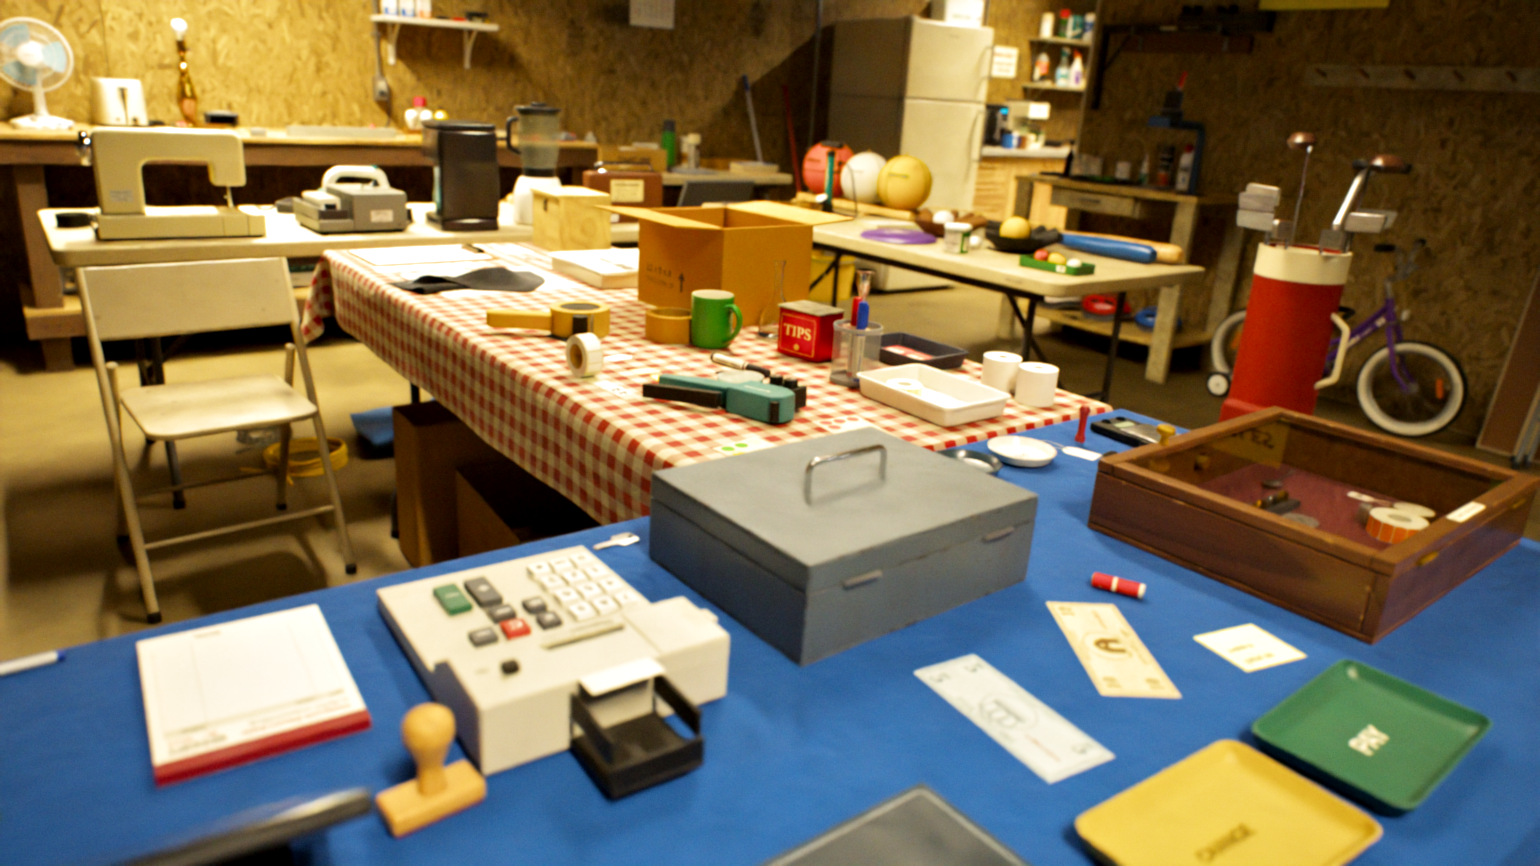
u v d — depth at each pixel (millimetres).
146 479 2978
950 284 6923
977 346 5221
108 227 2539
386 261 2470
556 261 2502
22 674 770
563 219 2707
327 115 4830
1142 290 5314
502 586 899
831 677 831
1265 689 852
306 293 4354
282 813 472
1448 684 877
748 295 2020
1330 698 839
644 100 5797
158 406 2309
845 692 812
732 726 760
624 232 3303
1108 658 884
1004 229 3273
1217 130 4869
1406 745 781
